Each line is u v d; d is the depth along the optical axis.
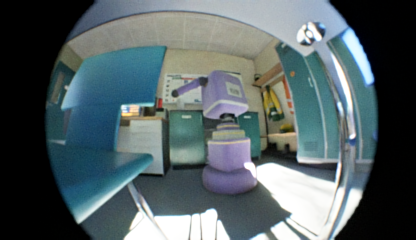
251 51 2.241
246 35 1.747
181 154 1.411
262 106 2.384
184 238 0.282
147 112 1.146
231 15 0.136
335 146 0.555
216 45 2.093
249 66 2.515
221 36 1.820
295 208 0.361
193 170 1.402
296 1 0.069
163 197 0.639
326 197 0.303
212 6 0.118
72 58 0.809
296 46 0.183
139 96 0.210
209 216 0.458
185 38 1.812
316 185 0.478
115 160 0.089
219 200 0.633
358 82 0.279
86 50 1.034
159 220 0.380
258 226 0.327
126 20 0.971
